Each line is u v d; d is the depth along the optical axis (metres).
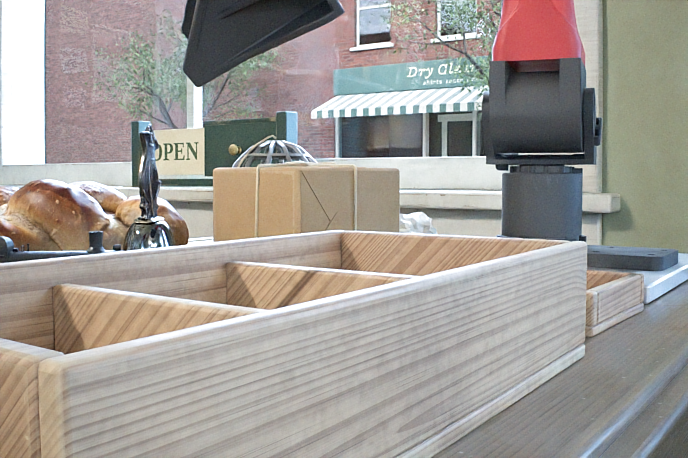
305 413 0.160
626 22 1.021
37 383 0.115
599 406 0.255
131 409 0.121
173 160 1.508
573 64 0.543
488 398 0.240
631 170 1.026
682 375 0.312
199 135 1.464
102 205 0.623
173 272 0.294
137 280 0.279
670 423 0.255
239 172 0.655
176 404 0.129
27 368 0.114
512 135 0.566
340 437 0.171
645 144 1.014
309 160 0.843
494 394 0.244
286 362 0.154
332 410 0.168
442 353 0.212
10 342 0.124
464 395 0.225
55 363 0.112
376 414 0.184
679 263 0.570
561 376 0.295
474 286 0.228
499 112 0.563
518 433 0.230
